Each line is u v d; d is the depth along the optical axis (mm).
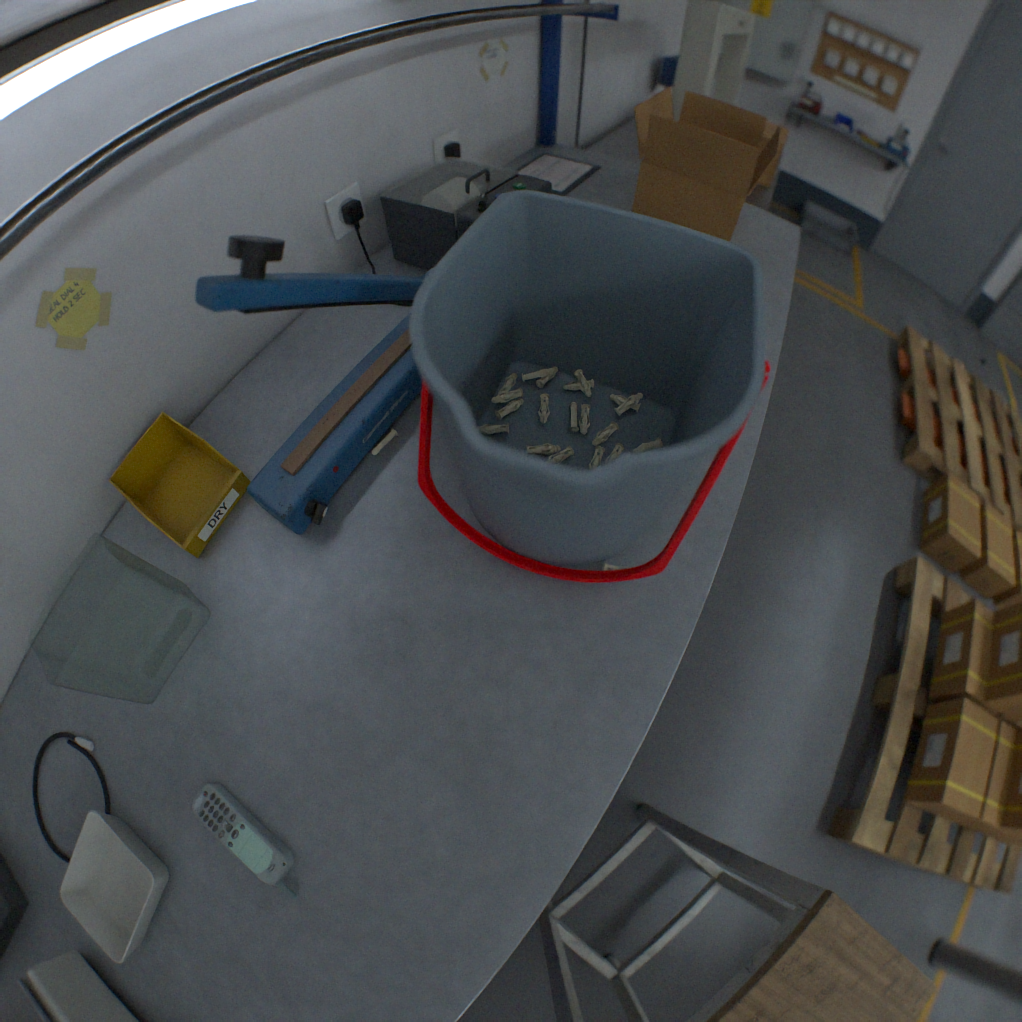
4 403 337
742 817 983
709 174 666
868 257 2313
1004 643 797
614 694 451
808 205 2370
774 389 1680
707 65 751
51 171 261
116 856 333
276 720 438
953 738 765
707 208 730
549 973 550
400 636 485
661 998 734
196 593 506
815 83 1677
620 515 379
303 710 444
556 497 344
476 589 509
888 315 1996
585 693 453
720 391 400
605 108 1335
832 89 1654
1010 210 1355
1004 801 620
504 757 424
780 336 705
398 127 686
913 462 1467
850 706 1096
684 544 528
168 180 404
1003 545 1131
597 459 560
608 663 467
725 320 455
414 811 397
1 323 295
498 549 517
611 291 508
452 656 474
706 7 616
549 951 629
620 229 439
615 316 534
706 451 285
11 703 408
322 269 743
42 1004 154
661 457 276
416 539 538
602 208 427
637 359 573
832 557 1333
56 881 295
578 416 613
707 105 758
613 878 935
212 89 262
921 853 734
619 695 450
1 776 350
